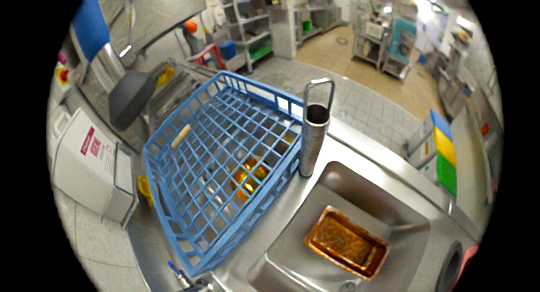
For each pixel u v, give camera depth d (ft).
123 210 0.448
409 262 0.439
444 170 1.239
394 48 5.025
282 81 6.791
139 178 0.935
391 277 0.509
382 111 4.841
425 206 0.609
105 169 0.363
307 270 1.142
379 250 0.979
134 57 0.207
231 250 0.777
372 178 0.966
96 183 0.235
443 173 1.222
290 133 1.406
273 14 6.152
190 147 1.391
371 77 6.343
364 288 0.724
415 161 2.681
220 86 2.114
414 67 7.222
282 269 1.196
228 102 2.065
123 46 0.673
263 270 0.980
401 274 0.415
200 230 0.878
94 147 0.300
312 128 0.558
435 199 0.554
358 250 1.139
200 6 1.313
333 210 1.346
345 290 0.855
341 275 0.991
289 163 0.852
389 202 0.912
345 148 1.183
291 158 0.862
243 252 0.795
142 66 3.436
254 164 2.021
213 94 2.011
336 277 0.992
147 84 0.249
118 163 0.561
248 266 0.723
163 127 1.340
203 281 0.569
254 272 0.829
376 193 0.997
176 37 4.187
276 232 0.874
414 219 0.700
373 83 6.007
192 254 0.650
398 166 0.910
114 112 0.168
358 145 1.126
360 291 0.729
